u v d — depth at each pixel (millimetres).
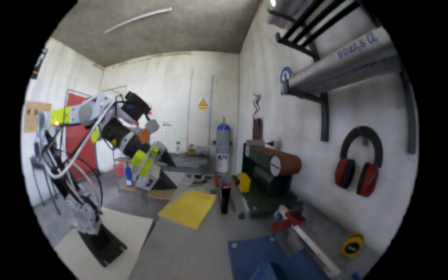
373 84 107
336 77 193
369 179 112
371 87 119
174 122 1947
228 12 925
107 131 169
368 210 103
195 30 1294
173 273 125
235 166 2092
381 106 95
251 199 441
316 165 405
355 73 125
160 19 924
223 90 1973
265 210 359
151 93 1865
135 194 1642
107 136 177
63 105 732
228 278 128
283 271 87
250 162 769
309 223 241
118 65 1709
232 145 1906
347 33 115
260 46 952
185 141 1987
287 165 343
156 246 193
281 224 164
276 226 164
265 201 419
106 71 1676
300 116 530
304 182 468
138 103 209
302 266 74
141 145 224
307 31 219
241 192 507
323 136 355
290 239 201
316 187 382
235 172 2082
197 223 312
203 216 353
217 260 182
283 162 346
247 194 485
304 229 137
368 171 123
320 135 393
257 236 262
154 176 183
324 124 349
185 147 1995
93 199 173
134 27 904
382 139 103
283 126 700
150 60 1795
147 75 1822
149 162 219
